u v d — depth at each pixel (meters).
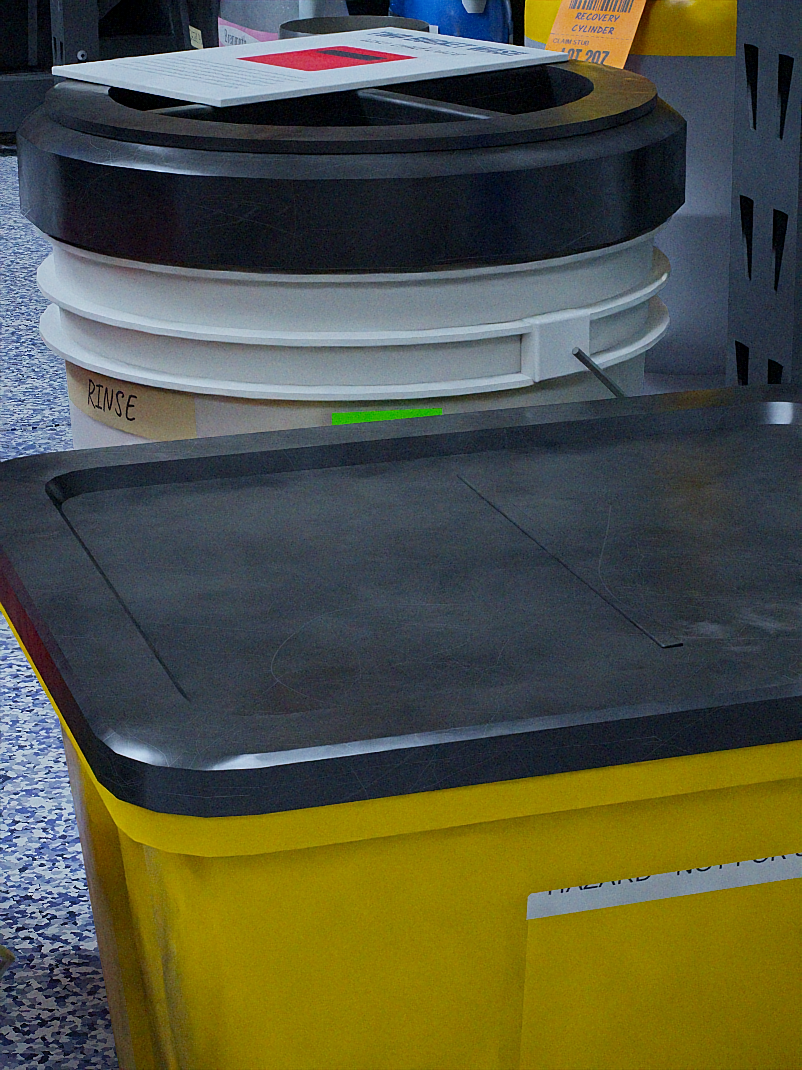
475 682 0.860
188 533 1.010
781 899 0.899
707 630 0.904
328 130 1.146
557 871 0.858
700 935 0.894
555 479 1.072
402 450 1.102
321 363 1.158
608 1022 0.896
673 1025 0.906
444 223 1.129
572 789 0.824
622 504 1.040
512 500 1.046
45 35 3.354
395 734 0.798
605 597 0.934
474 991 0.866
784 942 0.906
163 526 1.019
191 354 1.175
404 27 2.530
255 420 1.173
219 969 0.846
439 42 1.375
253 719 0.811
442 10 2.587
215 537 1.005
